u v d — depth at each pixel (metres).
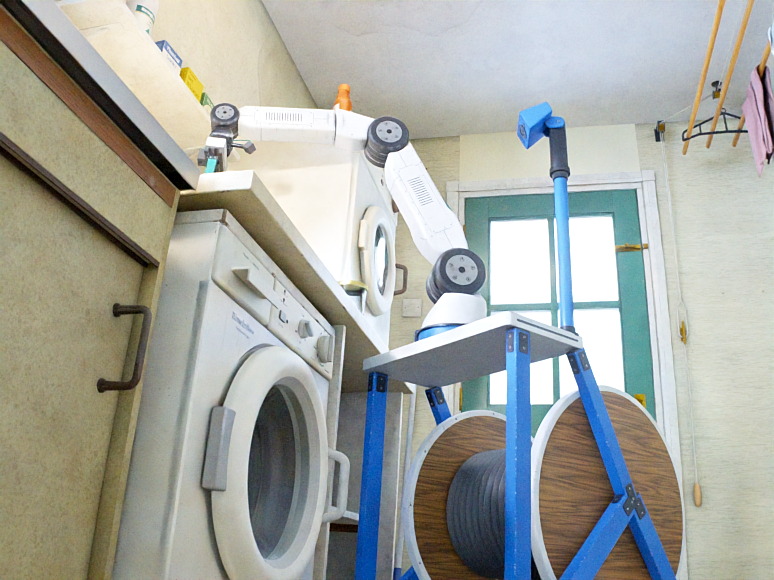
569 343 1.483
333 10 2.711
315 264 1.365
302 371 1.282
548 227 3.172
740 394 2.685
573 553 1.379
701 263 2.931
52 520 0.806
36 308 0.800
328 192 2.012
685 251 2.969
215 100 2.281
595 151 3.262
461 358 1.620
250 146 1.736
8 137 0.727
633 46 2.781
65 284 0.853
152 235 1.011
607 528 1.398
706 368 2.757
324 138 1.834
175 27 2.027
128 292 0.989
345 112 1.834
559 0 2.581
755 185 3.007
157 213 1.025
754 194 2.992
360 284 1.776
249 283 1.152
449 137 3.482
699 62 2.832
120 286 0.970
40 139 0.777
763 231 2.918
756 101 2.510
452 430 1.810
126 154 0.945
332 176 2.031
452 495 1.727
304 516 1.318
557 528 1.370
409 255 3.275
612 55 2.843
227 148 1.741
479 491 1.647
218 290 1.069
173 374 0.999
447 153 3.448
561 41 2.792
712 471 2.600
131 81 1.726
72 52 0.789
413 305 3.161
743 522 2.502
